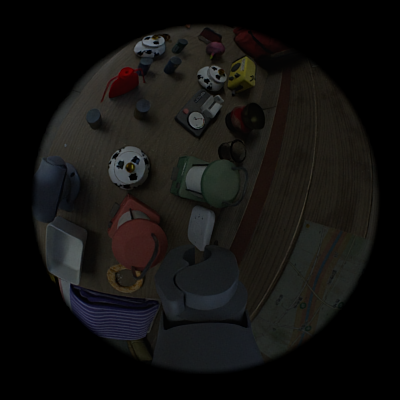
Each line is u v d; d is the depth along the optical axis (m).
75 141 0.227
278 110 0.439
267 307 0.261
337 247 0.195
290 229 0.306
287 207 0.332
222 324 0.057
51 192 0.138
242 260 0.382
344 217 0.204
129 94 0.273
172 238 0.428
